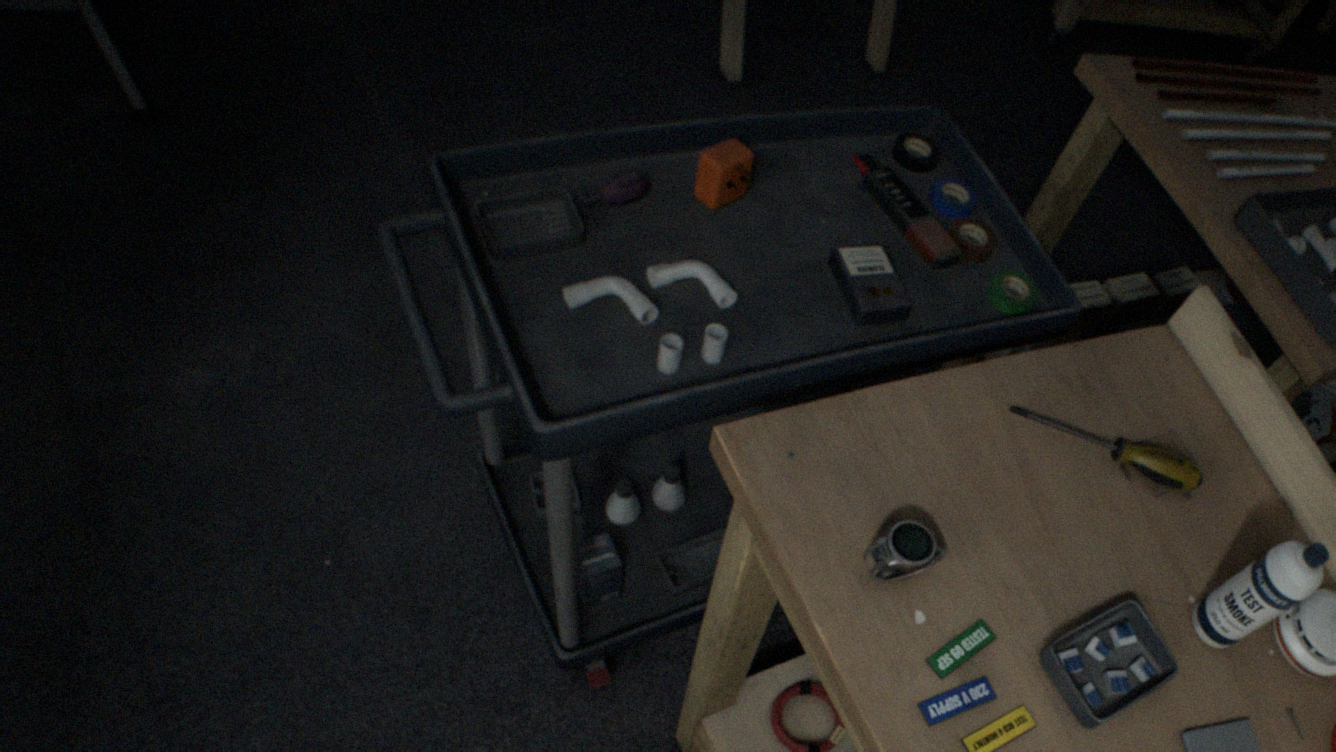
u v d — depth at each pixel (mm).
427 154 1738
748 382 909
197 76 1583
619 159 998
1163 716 831
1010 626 800
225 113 1580
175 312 1408
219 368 1410
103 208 1417
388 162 1693
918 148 1207
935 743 732
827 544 758
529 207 923
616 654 1541
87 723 1153
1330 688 931
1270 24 3201
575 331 897
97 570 1225
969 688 759
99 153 1448
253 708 1262
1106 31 3030
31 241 1347
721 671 1177
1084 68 1241
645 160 1017
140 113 1482
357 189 1642
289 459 1412
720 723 1353
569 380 875
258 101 1619
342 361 1510
